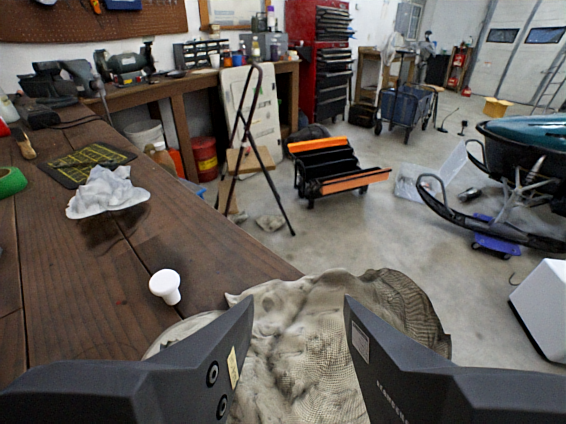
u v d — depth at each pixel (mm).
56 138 722
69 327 245
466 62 5424
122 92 1399
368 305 228
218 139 2671
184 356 67
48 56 1444
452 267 1482
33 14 1325
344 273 240
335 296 240
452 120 3908
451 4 5394
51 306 264
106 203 421
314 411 182
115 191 429
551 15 4456
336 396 194
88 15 1484
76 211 408
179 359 65
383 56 3139
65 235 364
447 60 5779
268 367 201
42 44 1406
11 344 230
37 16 1338
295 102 2605
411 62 4489
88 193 413
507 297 1281
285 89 2675
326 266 1527
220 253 345
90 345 231
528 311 1104
